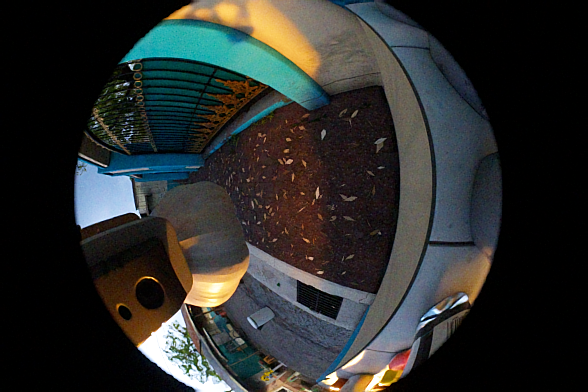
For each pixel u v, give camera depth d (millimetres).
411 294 62
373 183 424
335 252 545
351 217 493
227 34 117
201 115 767
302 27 139
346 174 492
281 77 330
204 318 5343
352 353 140
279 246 796
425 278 56
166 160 1420
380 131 377
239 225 52
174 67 239
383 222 403
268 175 811
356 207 476
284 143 701
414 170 152
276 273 1158
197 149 1593
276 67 279
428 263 57
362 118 414
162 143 1073
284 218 742
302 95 442
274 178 771
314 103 501
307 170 616
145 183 2968
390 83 167
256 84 585
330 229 558
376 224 422
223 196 50
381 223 409
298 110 613
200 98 569
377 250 416
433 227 58
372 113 382
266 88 599
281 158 726
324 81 387
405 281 107
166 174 3190
